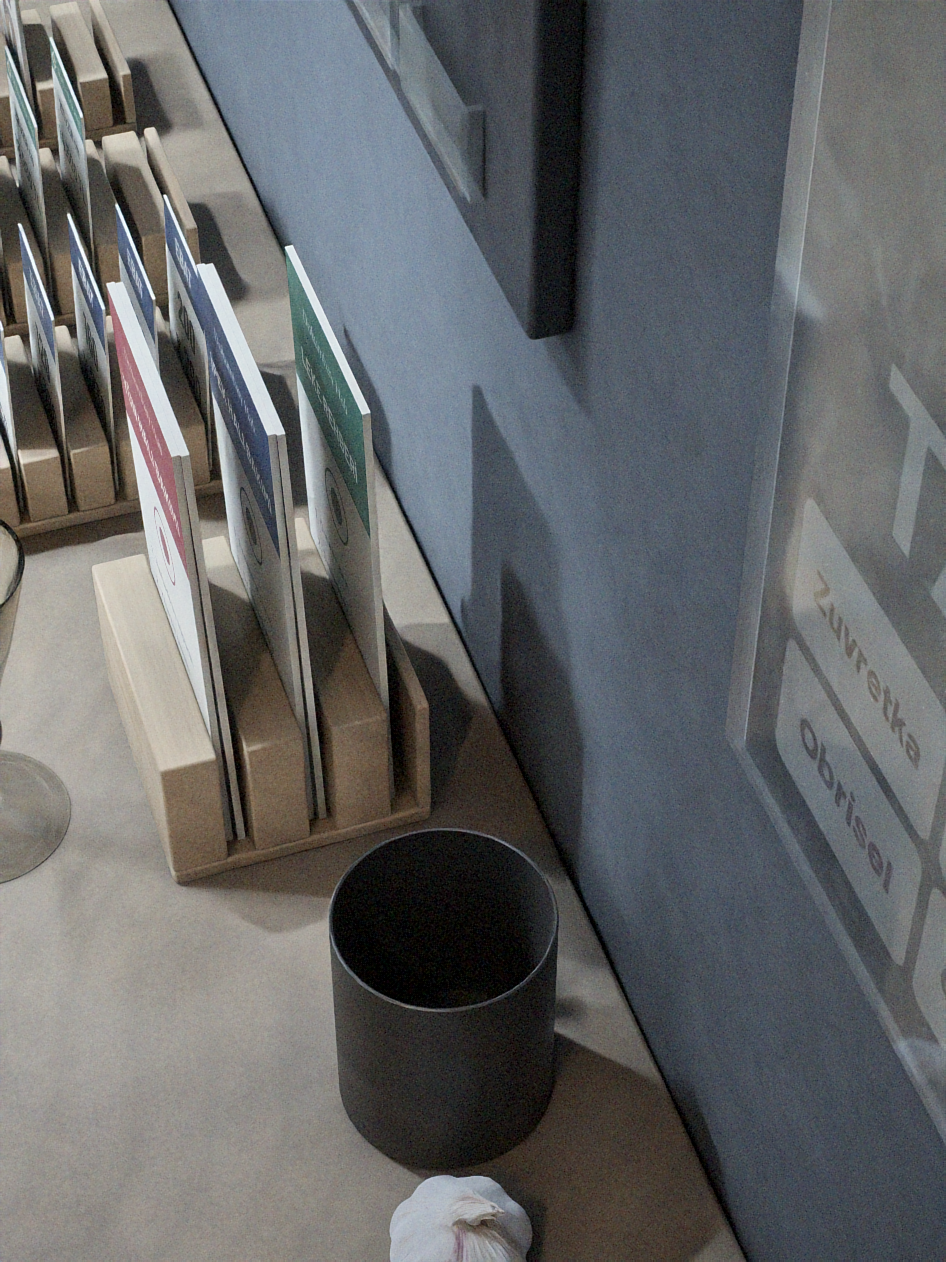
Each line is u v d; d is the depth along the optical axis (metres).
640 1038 0.969
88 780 1.057
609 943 0.998
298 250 1.275
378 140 1.055
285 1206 0.919
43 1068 0.959
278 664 1.000
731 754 0.794
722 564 0.760
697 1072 0.919
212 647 0.942
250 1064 0.961
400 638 1.113
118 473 1.167
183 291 1.147
